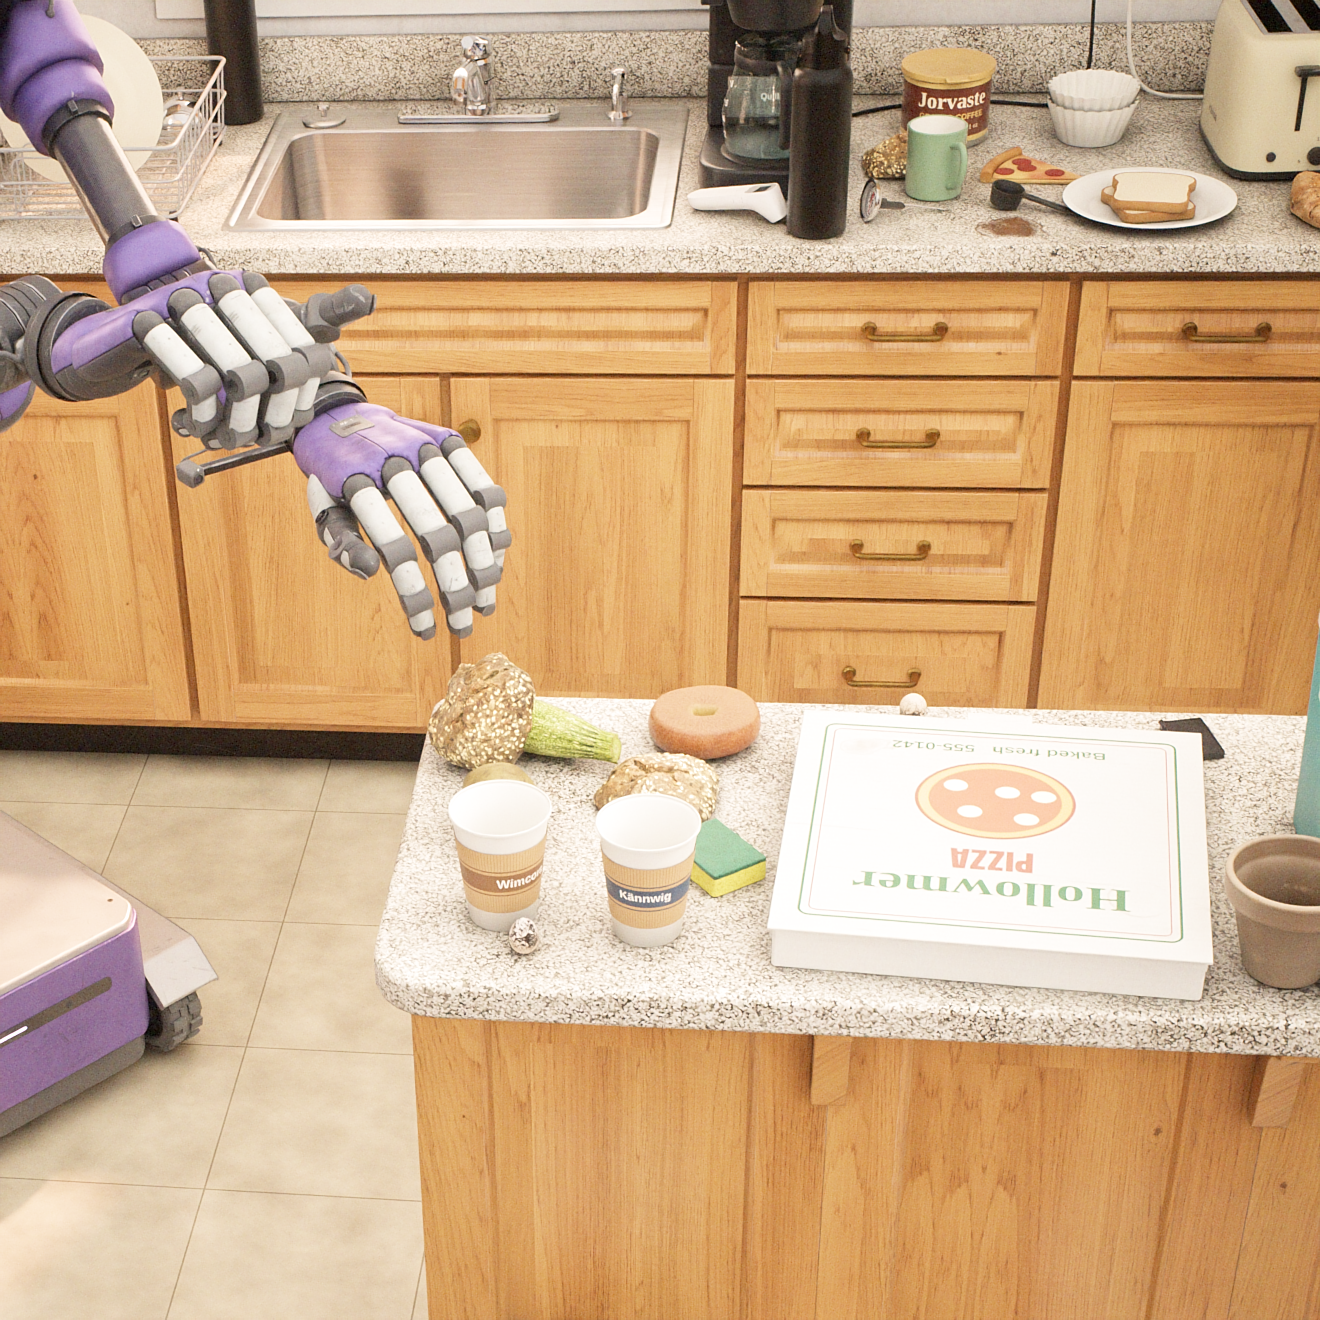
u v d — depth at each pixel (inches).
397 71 164.35
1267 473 146.76
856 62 159.66
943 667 156.97
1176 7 155.73
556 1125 100.31
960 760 97.60
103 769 172.85
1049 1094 95.82
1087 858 92.08
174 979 144.12
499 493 95.98
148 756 173.78
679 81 161.99
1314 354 142.38
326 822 166.08
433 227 147.64
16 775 172.96
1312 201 139.42
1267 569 150.22
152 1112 144.16
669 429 151.03
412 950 93.28
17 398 94.76
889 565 153.92
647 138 158.45
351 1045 147.76
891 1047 95.64
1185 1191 97.39
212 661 164.64
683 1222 102.17
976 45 157.98
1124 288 141.89
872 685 156.65
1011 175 147.74
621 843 92.82
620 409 150.51
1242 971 89.24
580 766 102.21
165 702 166.96
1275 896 89.37
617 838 92.61
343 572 159.55
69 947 137.91
